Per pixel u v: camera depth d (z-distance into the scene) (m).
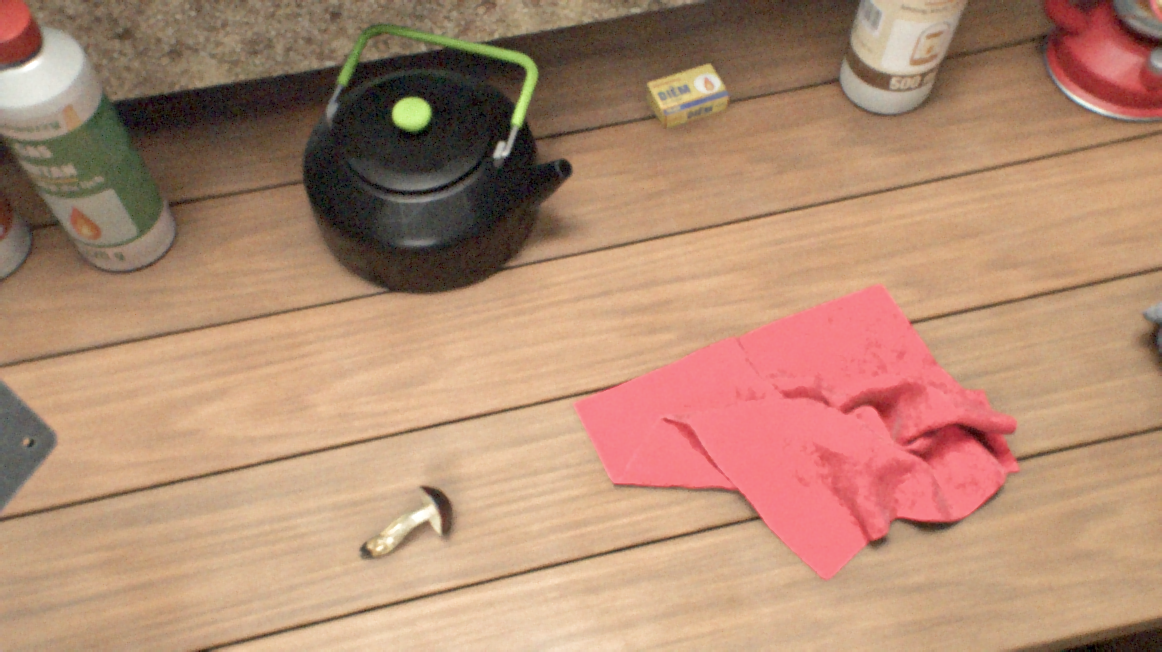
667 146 0.916
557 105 0.938
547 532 0.745
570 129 0.926
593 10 2.176
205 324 0.830
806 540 0.739
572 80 0.953
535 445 0.778
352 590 0.725
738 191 0.892
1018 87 0.945
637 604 0.719
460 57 0.966
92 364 0.812
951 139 0.917
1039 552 0.738
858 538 0.740
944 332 0.824
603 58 0.965
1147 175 0.895
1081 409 0.791
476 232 0.798
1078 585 0.727
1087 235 0.867
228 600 0.723
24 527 0.749
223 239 0.869
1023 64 0.958
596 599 0.721
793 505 0.749
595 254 0.861
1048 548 0.739
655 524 0.748
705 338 0.821
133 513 0.754
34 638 0.712
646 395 0.795
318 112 0.934
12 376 0.807
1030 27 0.979
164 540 0.744
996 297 0.839
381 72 0.957
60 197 0.773
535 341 0.821
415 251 0.794
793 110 0.935
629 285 0.846
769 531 0.744
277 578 0.730
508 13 2.173
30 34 0.685
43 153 0.733
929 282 0.846
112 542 0.743
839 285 0.845
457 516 0.751
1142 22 0.888
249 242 0.867
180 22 2.157
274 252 0.862
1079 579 0.729
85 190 0.768
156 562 0.736
